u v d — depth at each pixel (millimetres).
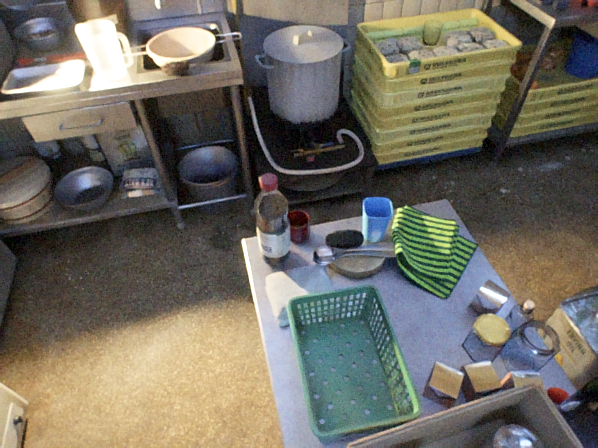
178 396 1546
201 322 1742
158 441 1447
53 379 1600
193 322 1743
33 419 1506
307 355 821
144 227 2097
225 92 1669
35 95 1440
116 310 1790
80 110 1496
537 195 2175
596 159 2347
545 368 797
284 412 756
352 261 939
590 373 1294
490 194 2188
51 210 1926
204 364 1623
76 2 1525
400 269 922
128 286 1868
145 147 1977
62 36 1630
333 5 1957
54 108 1471
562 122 2241
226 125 2332
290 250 967
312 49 1750
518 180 2252
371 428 689
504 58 1886
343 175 2188
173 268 1927
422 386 780
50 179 1891
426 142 2153
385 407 753
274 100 1908
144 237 2054
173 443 1442
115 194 1985
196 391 1556
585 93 2118
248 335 1698
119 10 1600
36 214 1886
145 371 1611
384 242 1006
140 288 1860
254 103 2235
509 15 2249
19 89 1461
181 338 1697
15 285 1887
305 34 1835
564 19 1732
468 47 1890
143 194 1952
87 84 1480
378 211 995
